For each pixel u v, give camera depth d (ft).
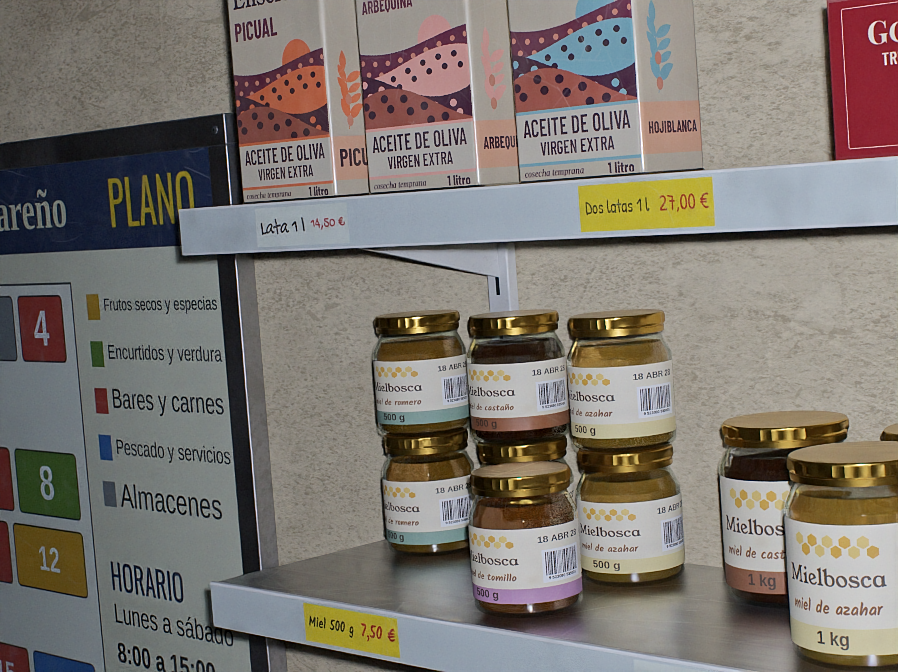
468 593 4.465
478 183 4.098
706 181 3.515
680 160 3.813
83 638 6.715
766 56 4.358
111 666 6.600
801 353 4.376
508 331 4.613
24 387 6.823
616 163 3.786
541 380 4.619
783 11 4.310
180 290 6.057
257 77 4.603
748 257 4.458
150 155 6.097
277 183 4.592
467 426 5.221
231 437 5.942
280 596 4.605
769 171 3.410
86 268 6.442
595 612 4.172
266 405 5.871
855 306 4.254
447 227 4.037
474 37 4.078
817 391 4.355
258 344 5.845
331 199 4.305
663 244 4.642
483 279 5.113
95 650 6.665
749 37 4.387
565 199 3.780
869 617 3.486
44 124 6.624
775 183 3.403
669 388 4.402
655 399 4.362
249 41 4.610
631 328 4.350
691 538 4.678
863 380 4.260
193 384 6.060
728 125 4.458
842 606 3.502
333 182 4.448
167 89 6.071
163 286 6.123
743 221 3.464
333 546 5.706
